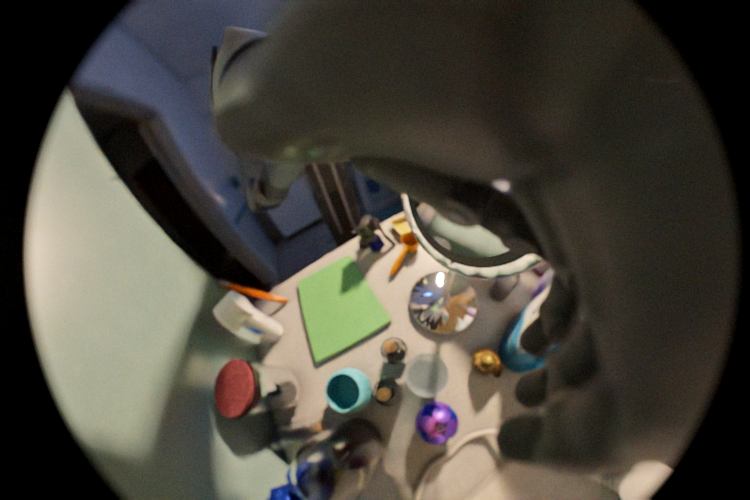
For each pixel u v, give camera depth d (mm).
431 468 99
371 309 297
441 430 113
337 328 277
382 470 107
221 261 1409
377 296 327
